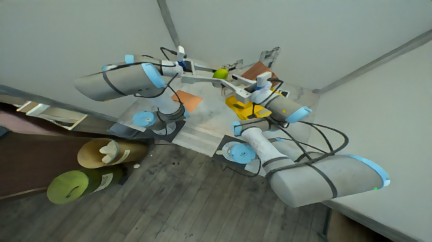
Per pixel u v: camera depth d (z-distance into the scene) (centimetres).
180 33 69.6
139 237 112.6
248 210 121.5
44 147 85.8
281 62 65.1
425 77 33.5
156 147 146.5
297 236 113.6
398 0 33.1
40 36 32.2
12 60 30.4
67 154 102.3
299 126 66.8
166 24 64.2
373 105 42.3
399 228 24.6
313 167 19.1
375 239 105.4
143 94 29.6
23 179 85.4
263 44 58.8
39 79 35.8
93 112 51.9
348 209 31.4
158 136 61.4
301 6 41.0
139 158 135.2
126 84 25.0
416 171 26.4
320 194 16.4
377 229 25.4
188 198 125.3
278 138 44.2
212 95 74.8
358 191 17.0
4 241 110.9
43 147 85.3
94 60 45.1
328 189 16.5
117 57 51.5
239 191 128.2
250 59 70.4
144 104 71.9
